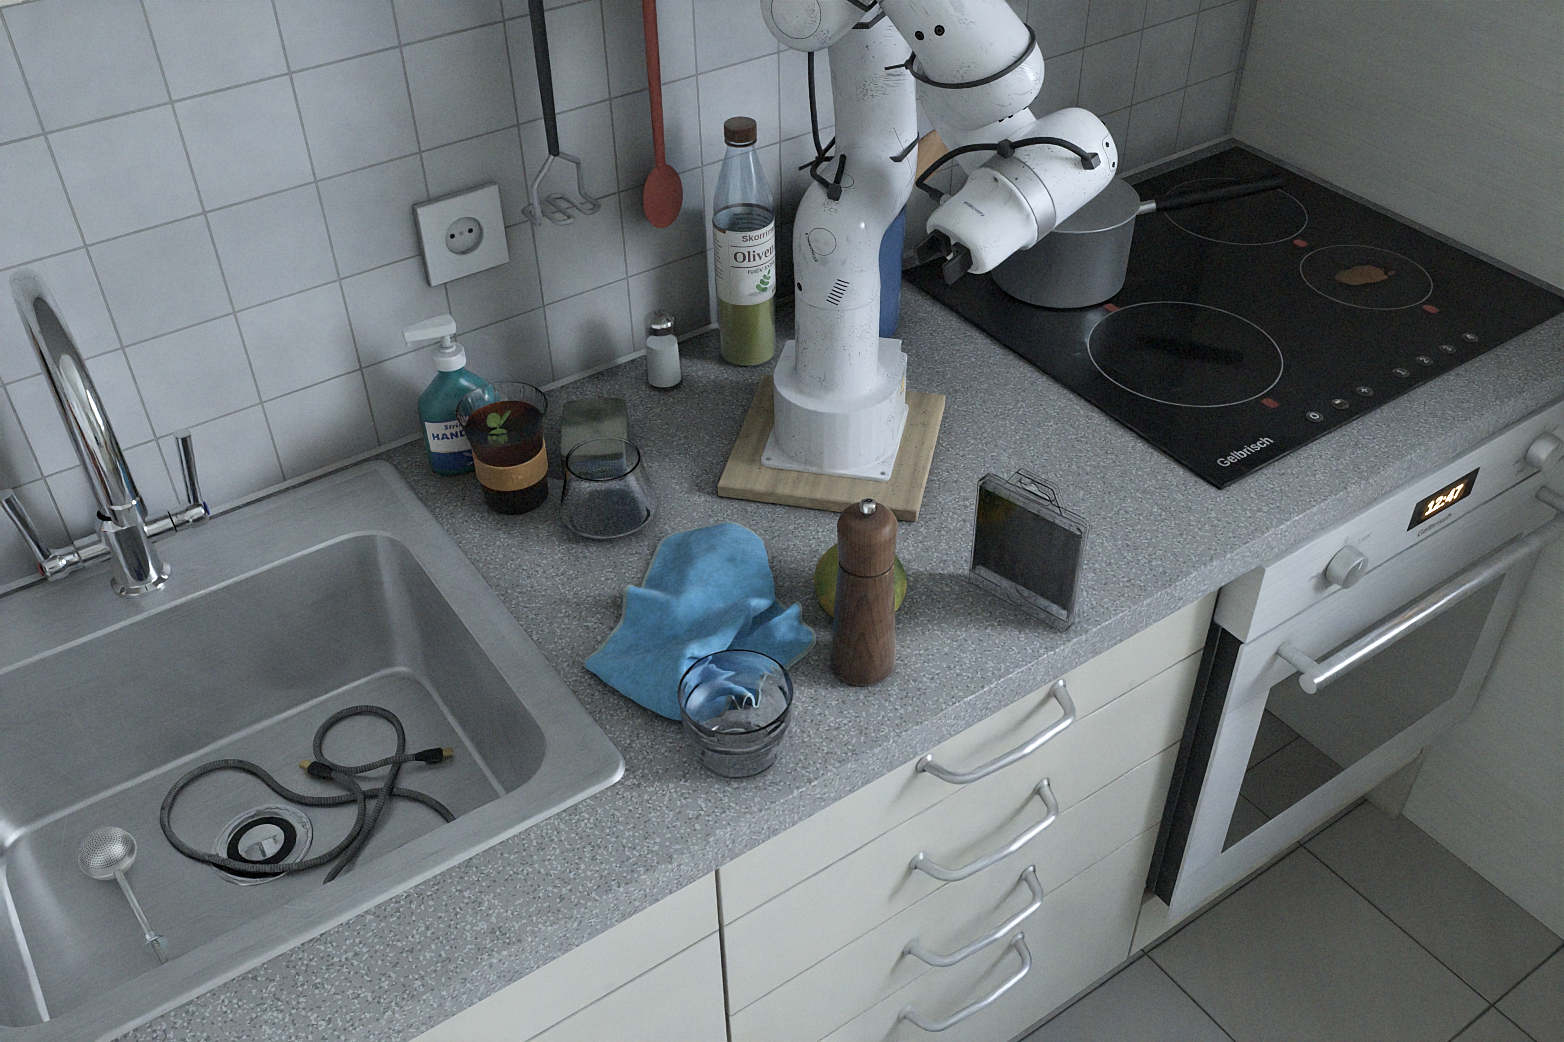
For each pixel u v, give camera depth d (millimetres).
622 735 1164
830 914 1336
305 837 1298
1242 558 1341
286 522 1376
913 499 1367
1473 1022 1949
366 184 1302
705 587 1262
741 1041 1370
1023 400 1517
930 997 1567
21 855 1289
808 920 1318
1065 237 1583
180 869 1275
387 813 1320
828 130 1579
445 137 1322
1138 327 1613
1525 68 1614
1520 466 1615
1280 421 1471
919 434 1447
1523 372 1544
